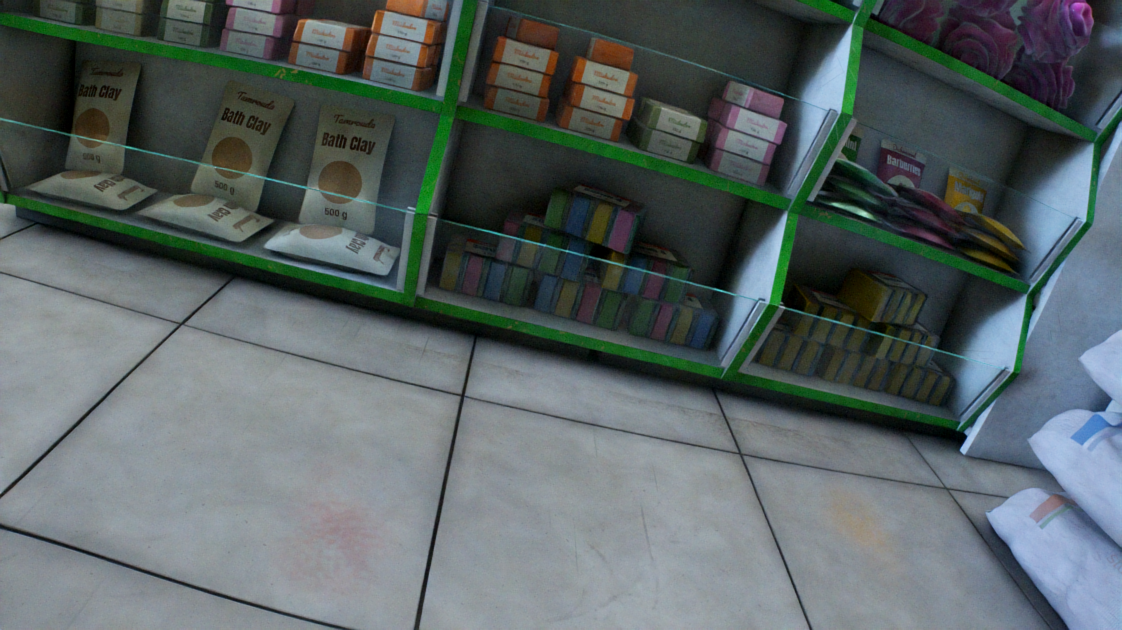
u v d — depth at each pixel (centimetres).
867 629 62.7
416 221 86.9
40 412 56.8
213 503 55.5
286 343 84.5
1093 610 63.0
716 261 115.1
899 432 111.5
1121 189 88.9
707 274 116.0
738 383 108.0
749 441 94.9
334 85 84.2
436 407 81.6
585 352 104.8
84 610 40.7
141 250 95.1
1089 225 89.2
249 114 98.5
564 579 60.7
